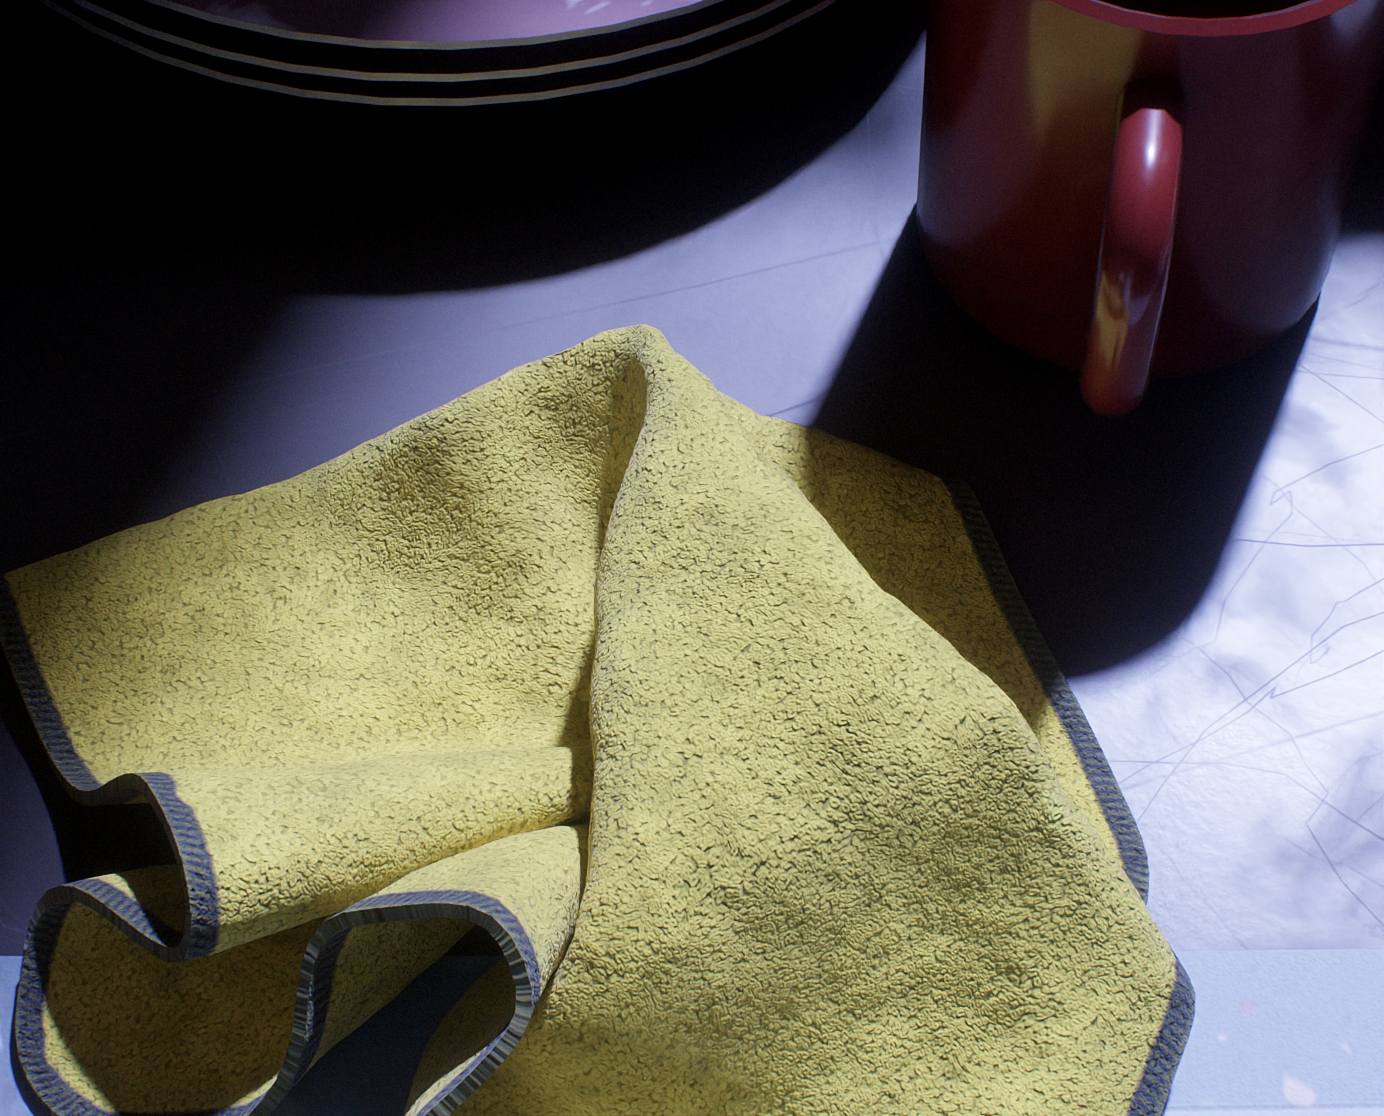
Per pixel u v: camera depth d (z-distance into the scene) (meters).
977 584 0.547
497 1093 0.486
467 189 0.601
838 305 0.586
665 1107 0.477
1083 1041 0.485
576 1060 0.474
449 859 0.479
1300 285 0.569
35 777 0.525
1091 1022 0.486
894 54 0.623
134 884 0.488
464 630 0.535
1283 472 0.565
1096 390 0.524
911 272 0.591
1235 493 0.562
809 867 0.477
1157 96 0.514
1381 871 0.518
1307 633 0.545
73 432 0.567
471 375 0.575
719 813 0.477
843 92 0.617
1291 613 0.548
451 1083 0.459
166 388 0.573
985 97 0.539
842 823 0.478
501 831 0.492
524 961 0.456
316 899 0.479
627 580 0.502
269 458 0.564
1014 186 0.547
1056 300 0.561
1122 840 0.517
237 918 0.473
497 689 0.531
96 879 0.491
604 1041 0.472
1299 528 0.558
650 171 0.605
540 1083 0.480
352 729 0.526
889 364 0.578
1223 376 0.578
